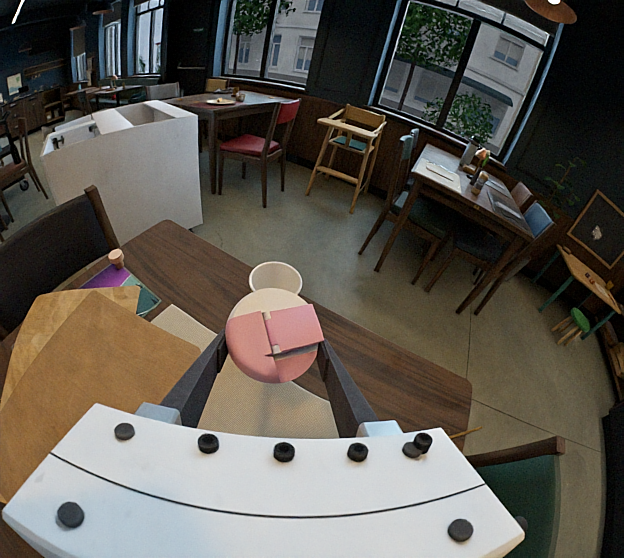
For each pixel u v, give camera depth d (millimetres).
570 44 819
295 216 2004
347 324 446
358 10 1499
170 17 2108
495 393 1163
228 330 158
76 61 3543
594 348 1589
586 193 1423
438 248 1851
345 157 2501
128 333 335
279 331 166
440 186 1148
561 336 1621
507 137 1716
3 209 1352
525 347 1458
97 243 472
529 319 1693
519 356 1388
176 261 469
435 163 1457
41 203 1535
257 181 2328
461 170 1545
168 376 310
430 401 360
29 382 215
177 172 1210
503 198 1366
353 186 2650
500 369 1291
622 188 1153
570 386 1233
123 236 1167
